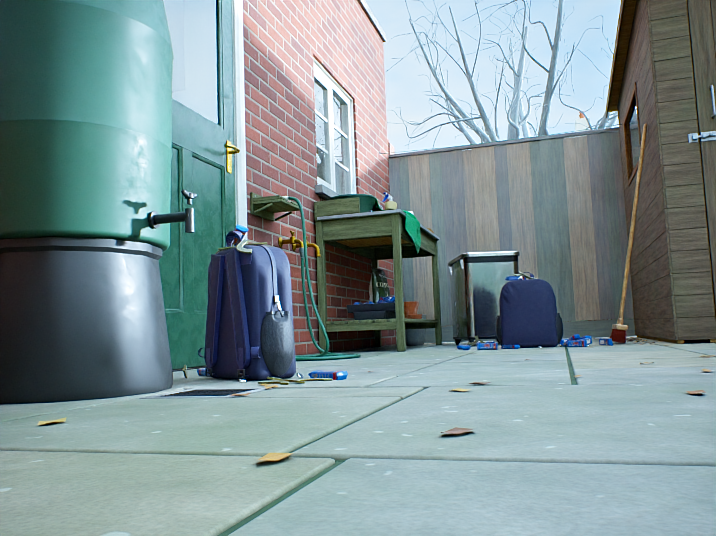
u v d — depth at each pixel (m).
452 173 5.940
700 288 3.394
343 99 5.000
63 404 1.313
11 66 1.423
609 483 0.502
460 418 0.894
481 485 0.511
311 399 1.234
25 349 1.379
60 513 0.476
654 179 3.736
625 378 1.439
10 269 1.417
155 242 1.580
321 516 0.441
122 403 1.296
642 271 4.537
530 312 3.654
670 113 3.509
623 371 1.646
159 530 0.424
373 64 5.791
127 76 1.514
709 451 0.608
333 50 4.706
